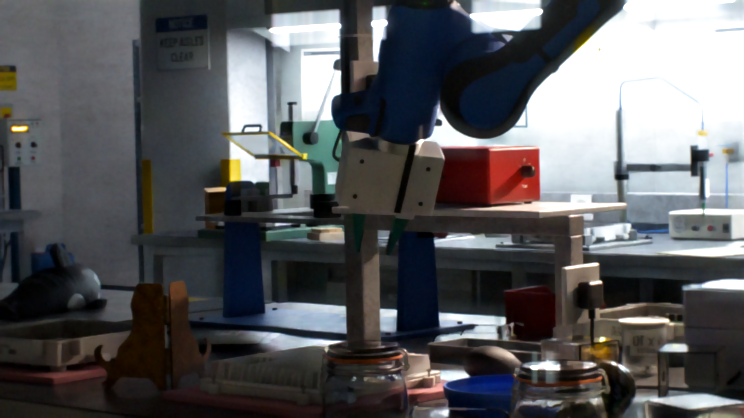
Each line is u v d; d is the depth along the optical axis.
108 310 3.833
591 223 5.515
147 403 2.544
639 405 2.428
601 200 5.964
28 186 13.083
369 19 2.886
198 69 7.009
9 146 11.972
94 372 2.806
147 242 6.366
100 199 13.026
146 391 2.659
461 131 2.182
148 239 6.362
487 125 2.156
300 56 6.895
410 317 3.254
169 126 7.142
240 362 2.608
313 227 6.123
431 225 2.783
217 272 7.001
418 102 2.241
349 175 2.293
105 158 12.967
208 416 2.419
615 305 6.030
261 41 7.036
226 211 3.410
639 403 2.445
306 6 6.861
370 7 2.888
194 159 7.056
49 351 2.805
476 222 2.725
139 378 2.796
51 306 3.751
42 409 2.570
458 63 2.171
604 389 2.074
